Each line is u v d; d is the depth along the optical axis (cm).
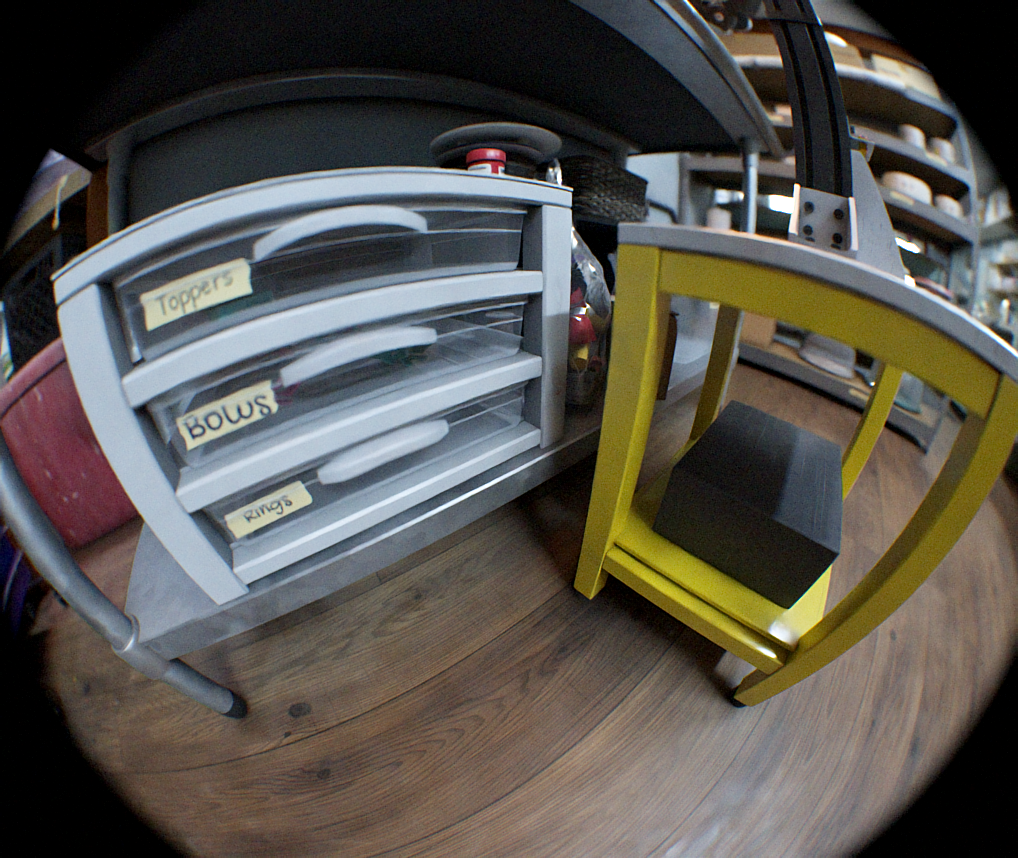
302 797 14.3
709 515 29.0
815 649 16.3
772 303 14.5
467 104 49.1
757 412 40.8
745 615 24.5
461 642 37.6
